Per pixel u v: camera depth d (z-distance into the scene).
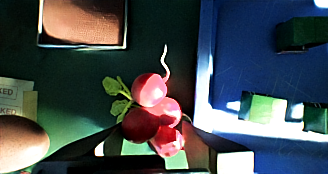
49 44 0.187
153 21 0.195
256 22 0.186
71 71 0.199
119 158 0.074
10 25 0.205
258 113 0.149
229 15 0.188
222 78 0.187
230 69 0.186
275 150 0.181
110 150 0.111
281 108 0.148
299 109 0.181
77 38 0.187
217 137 0.105
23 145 0.155
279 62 0.184
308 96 0.181
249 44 0.186
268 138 0.182
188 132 0.133
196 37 0.191
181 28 0.193
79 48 0.190
